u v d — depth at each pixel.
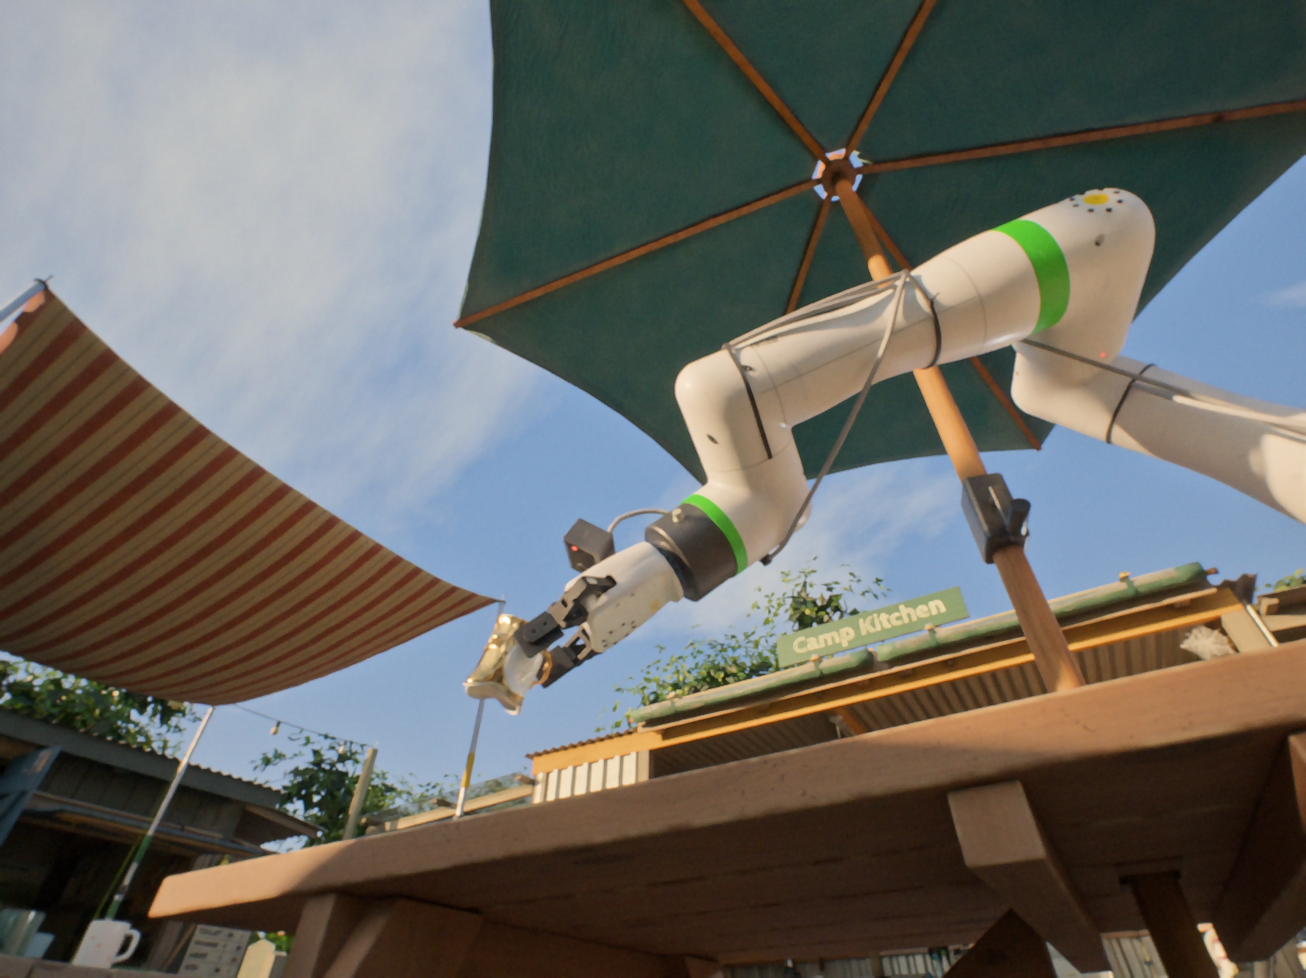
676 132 1.385
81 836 5.525
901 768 0.366
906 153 1.514
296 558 2.155
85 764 3.947
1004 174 1.487
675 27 1.233
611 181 1.420
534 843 0.462
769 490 0.686
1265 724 0.297
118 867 4.927
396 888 0.545
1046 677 0.673
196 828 4.335
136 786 4.131
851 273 1.711
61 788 3.812
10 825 3.259
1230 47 1.198
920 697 3.769
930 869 0.511
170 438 1.821
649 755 3.996
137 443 1.805
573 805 0.464
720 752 4.396
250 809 4.680
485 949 0.658
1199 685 0.317
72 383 1.695
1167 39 1.207
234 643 2.380
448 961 0.576
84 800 3.885
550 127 1.289
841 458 1.982
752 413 0.649
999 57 1.296
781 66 1.336
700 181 1.494
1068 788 0.360
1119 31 1.214
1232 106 1.285
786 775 0.397
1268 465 0.649
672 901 0.599
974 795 0.349
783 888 0.560
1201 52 1.214
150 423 1.785
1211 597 2.932
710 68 1.311
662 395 1.817
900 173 1.550
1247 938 0.572
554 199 1.410
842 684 3.498
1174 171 1.386
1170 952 0.506
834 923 0.717
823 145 1.519
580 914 0.648
